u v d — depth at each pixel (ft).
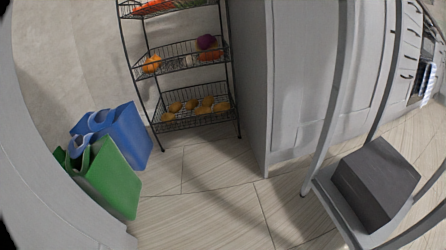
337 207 1.057
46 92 1.192
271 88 1.288
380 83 1.552
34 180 0.245
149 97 3.028
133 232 1.313
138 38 2.336
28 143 0.259
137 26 2.205
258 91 1.559
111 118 1.986
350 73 1.407
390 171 0.875
